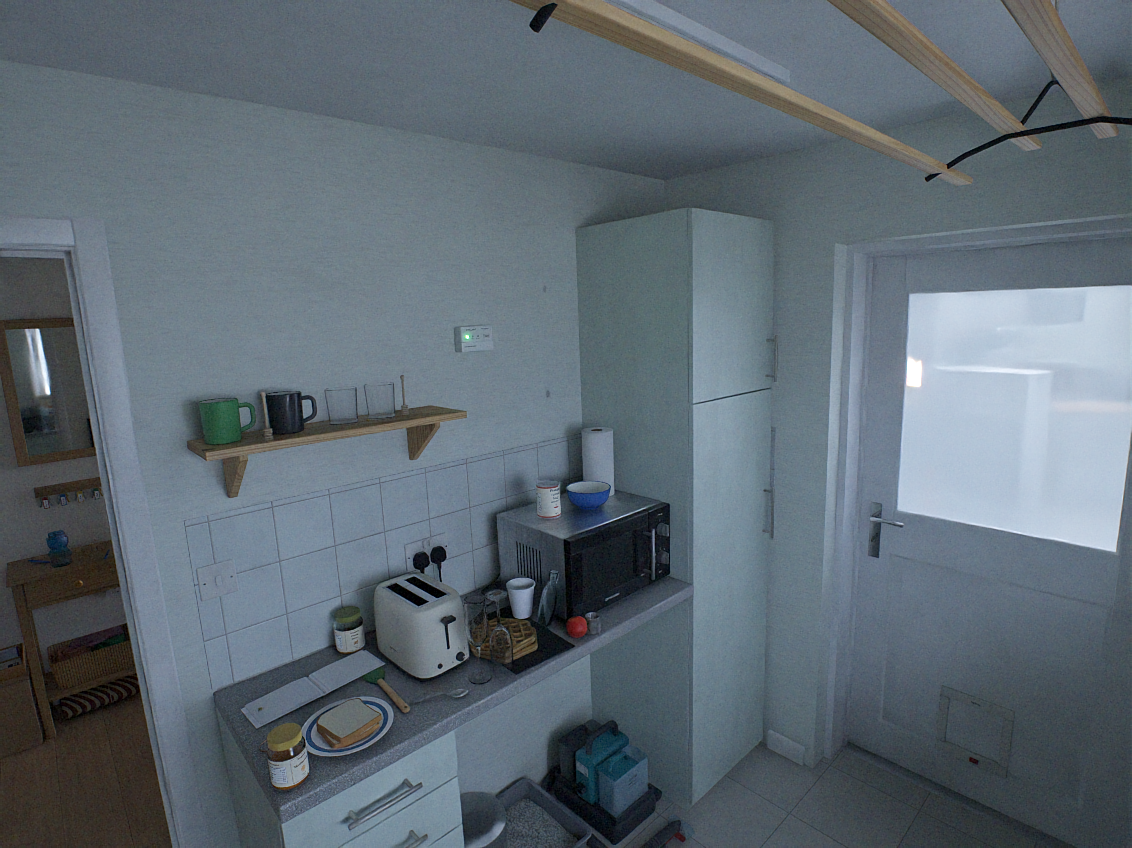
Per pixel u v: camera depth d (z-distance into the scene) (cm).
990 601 202.1
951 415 204.5
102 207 124.9
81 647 279.4
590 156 205.8
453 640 153.4
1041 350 183.2
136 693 296.3
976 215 169.8
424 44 116.5
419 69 128.2
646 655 221.5
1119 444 172.4
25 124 115.0
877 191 188.3
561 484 224.2
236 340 145.4
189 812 146.8
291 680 153.1
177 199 134.0
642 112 162.1
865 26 58.6
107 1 94.4
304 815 117.1
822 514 217.7
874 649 234.3
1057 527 186.5
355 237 162.8
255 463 151.3
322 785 117.3
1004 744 203.3
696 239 182.6
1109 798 183.6
